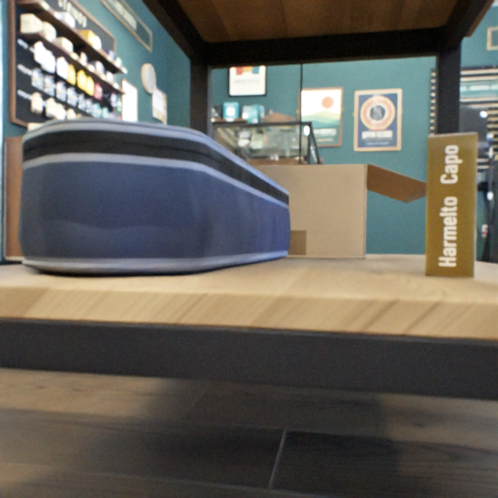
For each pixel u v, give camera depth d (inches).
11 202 130.15
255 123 116.04
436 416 27.41
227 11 45.03
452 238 16.60
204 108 51.78
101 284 12.11
